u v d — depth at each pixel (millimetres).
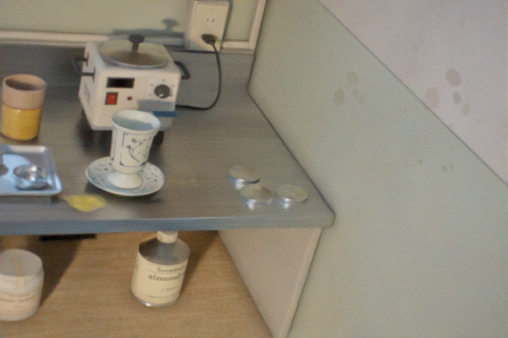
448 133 1480
